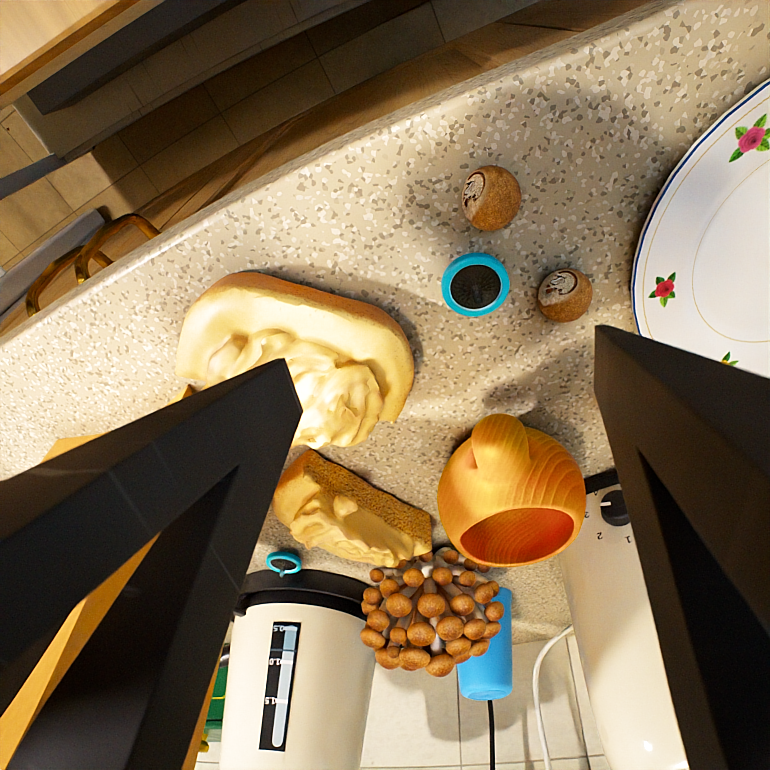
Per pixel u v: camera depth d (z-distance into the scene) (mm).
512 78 169
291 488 313
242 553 63
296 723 366
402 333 238
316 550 425
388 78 650
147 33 651
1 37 139
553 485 248
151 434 51
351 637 433
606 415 59
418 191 204
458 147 189
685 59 158
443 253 224
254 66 883
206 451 57
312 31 836
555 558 422
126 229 746
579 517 259
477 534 315
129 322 259
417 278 235
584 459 324
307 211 212
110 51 667
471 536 310
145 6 157
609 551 290
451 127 183
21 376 291
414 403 294
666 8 150
